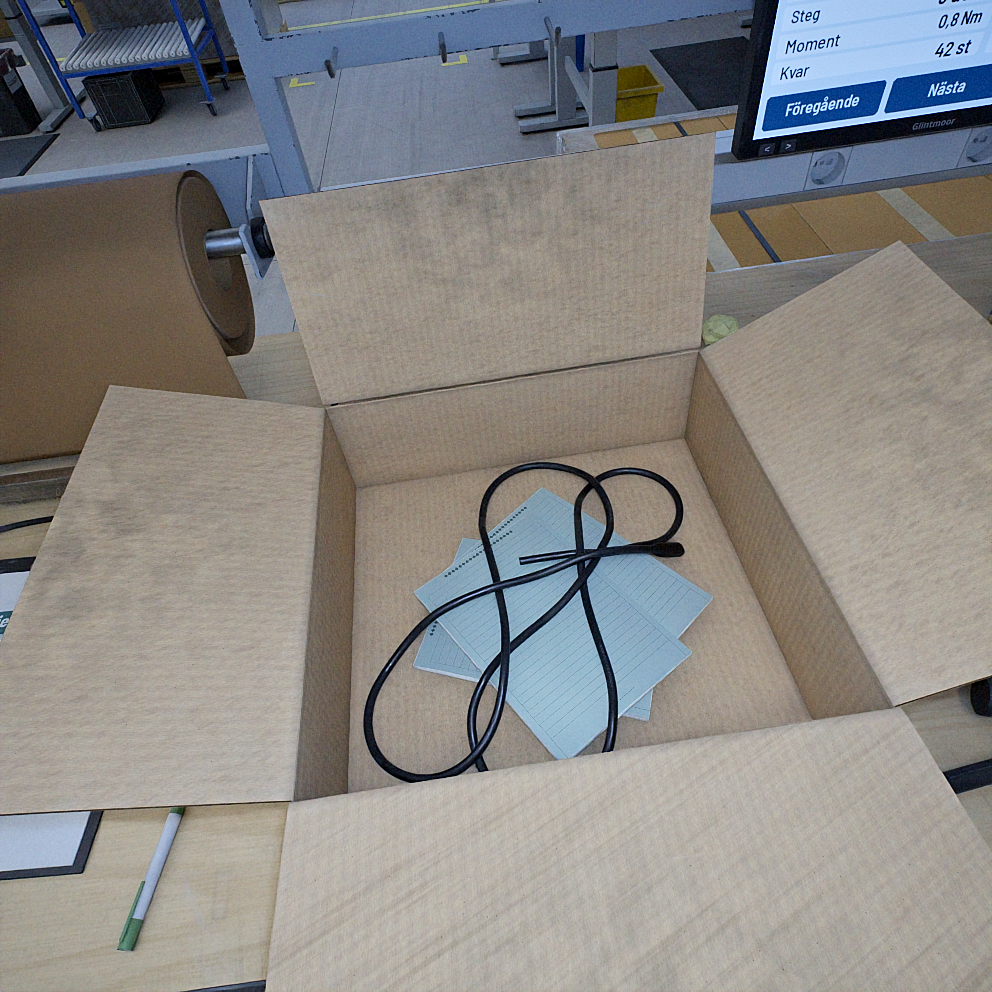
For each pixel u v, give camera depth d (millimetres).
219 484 573
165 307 684
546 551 647
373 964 348
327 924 363
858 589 470
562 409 714
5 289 663
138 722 428
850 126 685
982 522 449
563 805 395
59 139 4325
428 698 587
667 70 4096
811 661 527
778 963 330
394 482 765
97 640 457
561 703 546
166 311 687
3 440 792
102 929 498
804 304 630
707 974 330
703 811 384
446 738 562
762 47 624
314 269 592
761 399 600
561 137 1728
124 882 517
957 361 517
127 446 578
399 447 726
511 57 4434
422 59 4723
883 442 516
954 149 806
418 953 349
